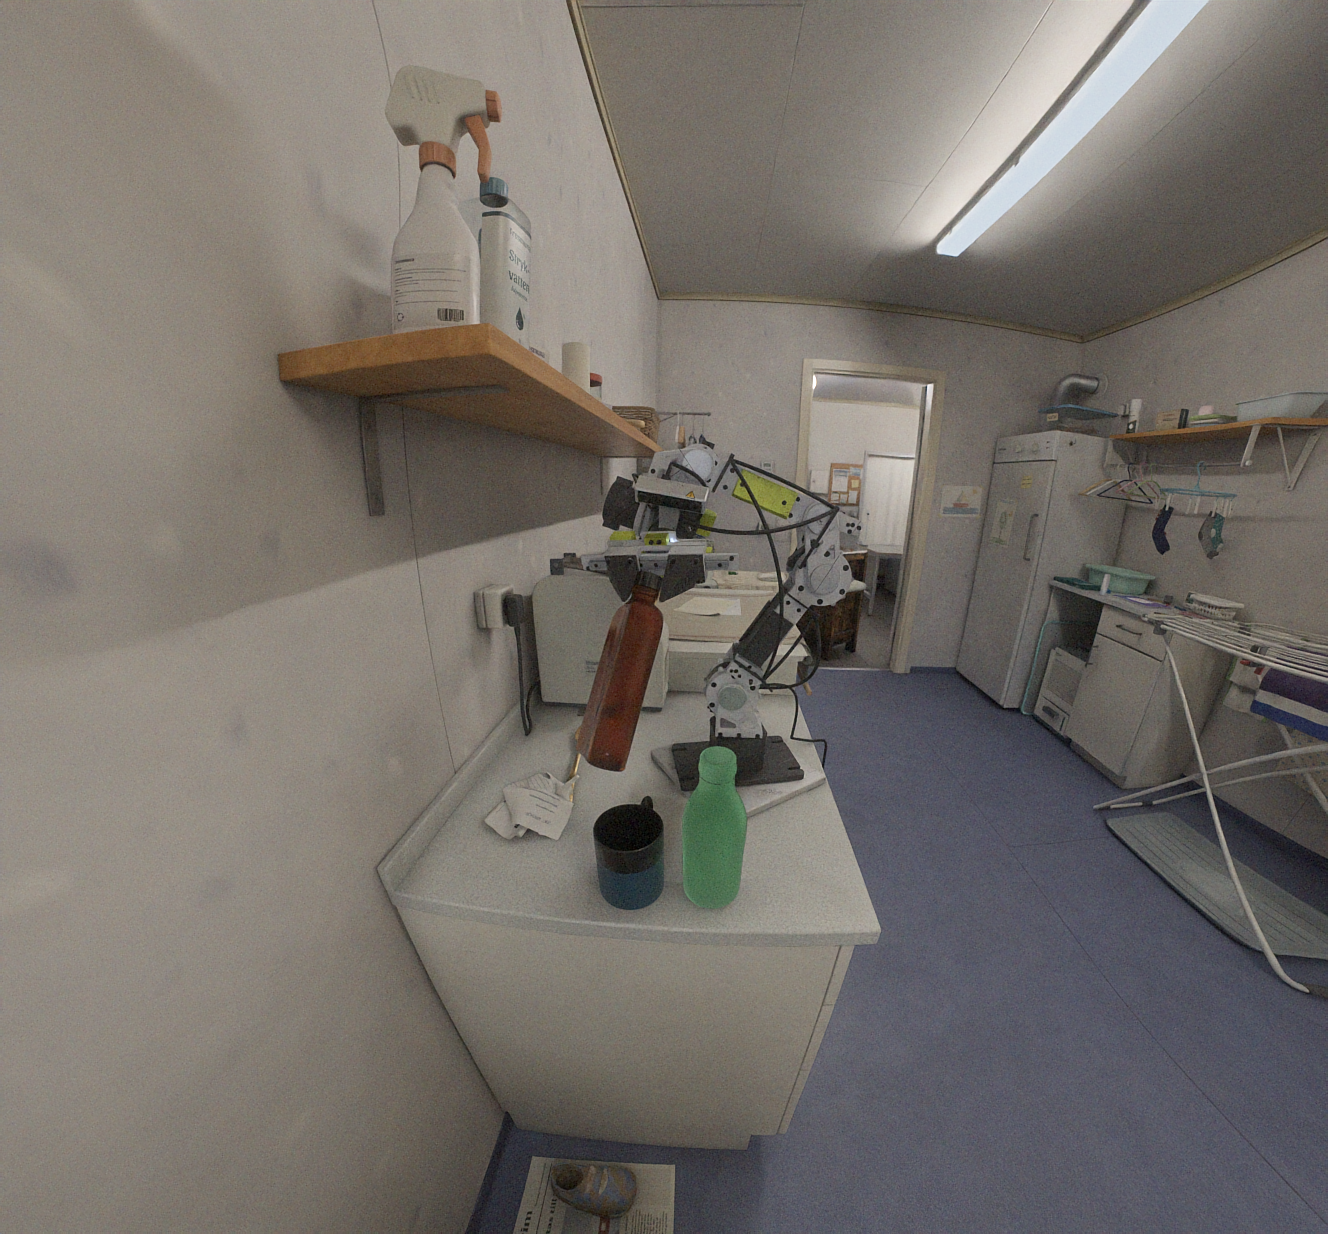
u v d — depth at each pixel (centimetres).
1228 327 162.7
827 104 105.5
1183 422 172.1
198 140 24.9
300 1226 33.7
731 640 112.2
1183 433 167.4
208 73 25.7
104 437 21.1
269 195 28.5
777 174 140.2
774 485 59.2
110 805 21.6
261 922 30.4
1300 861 135.3
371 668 47.9
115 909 21.9
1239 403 145.1
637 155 130.9
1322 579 134.3
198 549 26.6
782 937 47.2
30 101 20.4
